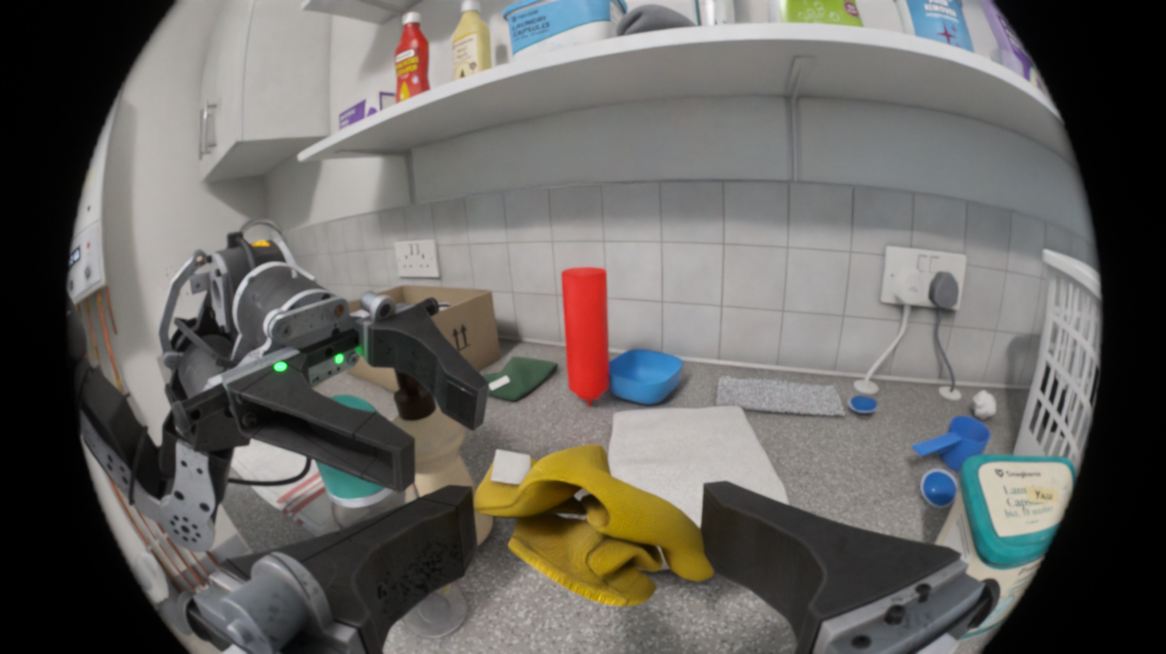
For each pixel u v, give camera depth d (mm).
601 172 620
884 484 308
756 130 496
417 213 812
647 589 105
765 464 312
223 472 191
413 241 831
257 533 275
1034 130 216
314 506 321
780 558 80
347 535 78
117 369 618
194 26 593
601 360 486
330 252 1022
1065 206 245
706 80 420
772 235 530
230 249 182
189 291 923
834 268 502
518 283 751
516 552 104
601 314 468
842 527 76
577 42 407
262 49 608
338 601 51
